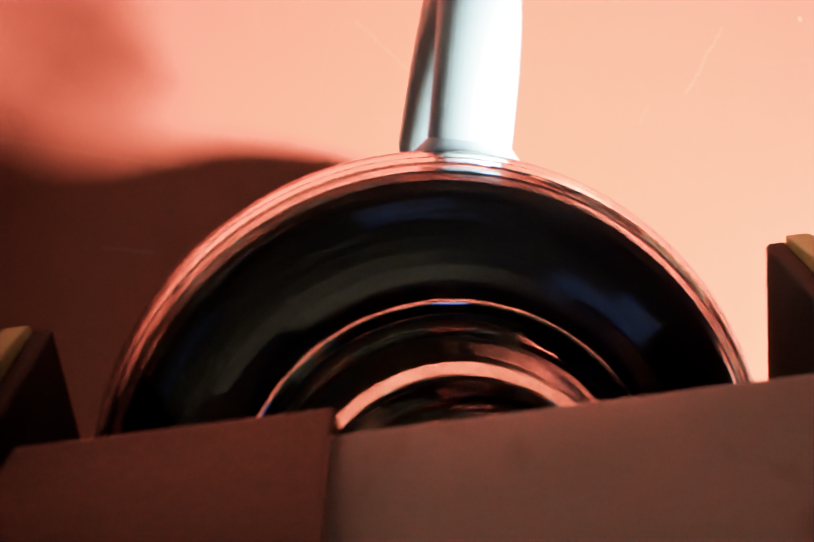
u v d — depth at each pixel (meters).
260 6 0.221
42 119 0.216
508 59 0.127
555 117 0.232
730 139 0.238
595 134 0.233
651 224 0.237
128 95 0.218
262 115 0.223
